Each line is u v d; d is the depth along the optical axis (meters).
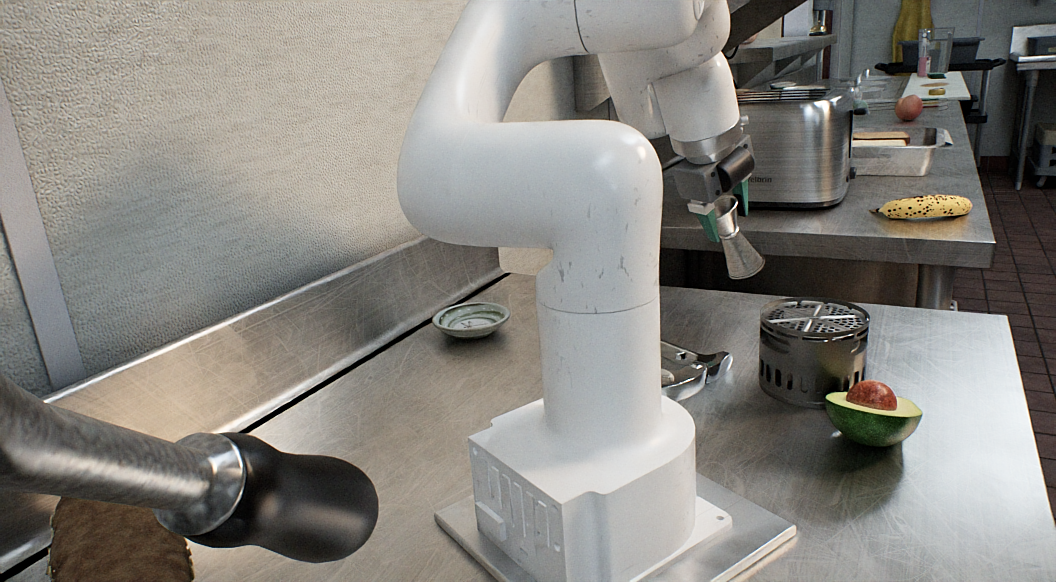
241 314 0.724
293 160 0.805
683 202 1.457
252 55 0.745
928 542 0.498
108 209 0.626
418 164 0.458
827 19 4.928
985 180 5.590
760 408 0.689
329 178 0.855
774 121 1.293
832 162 1.292
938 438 0.620
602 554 0.448
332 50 0.843
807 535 0.514
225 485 0.229
